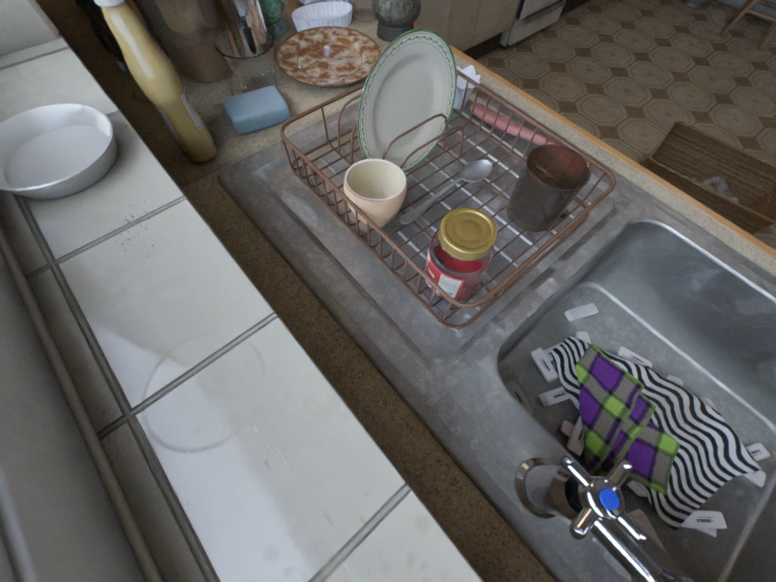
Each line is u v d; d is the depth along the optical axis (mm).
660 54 2381
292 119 467
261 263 447
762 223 1429
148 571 178
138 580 173
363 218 424
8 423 169
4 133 306
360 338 401
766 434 535
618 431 504
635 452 491
